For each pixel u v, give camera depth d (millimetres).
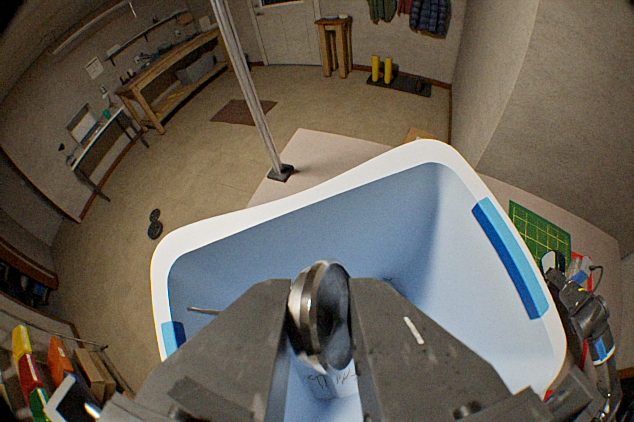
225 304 248
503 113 605
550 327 105
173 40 2309
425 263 305
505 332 159
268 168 1833
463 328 238
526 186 789
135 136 2505
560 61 304
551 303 115
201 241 179
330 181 196
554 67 338
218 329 60
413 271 354
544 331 107
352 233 250
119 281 1425
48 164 1183
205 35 2240
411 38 1934
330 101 2243
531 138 604
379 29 1992
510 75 521
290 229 204
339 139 702
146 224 1702
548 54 320
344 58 2259
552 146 560
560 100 406
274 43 2615
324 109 2174
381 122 1995
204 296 212
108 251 1601
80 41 886
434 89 2278
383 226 265
